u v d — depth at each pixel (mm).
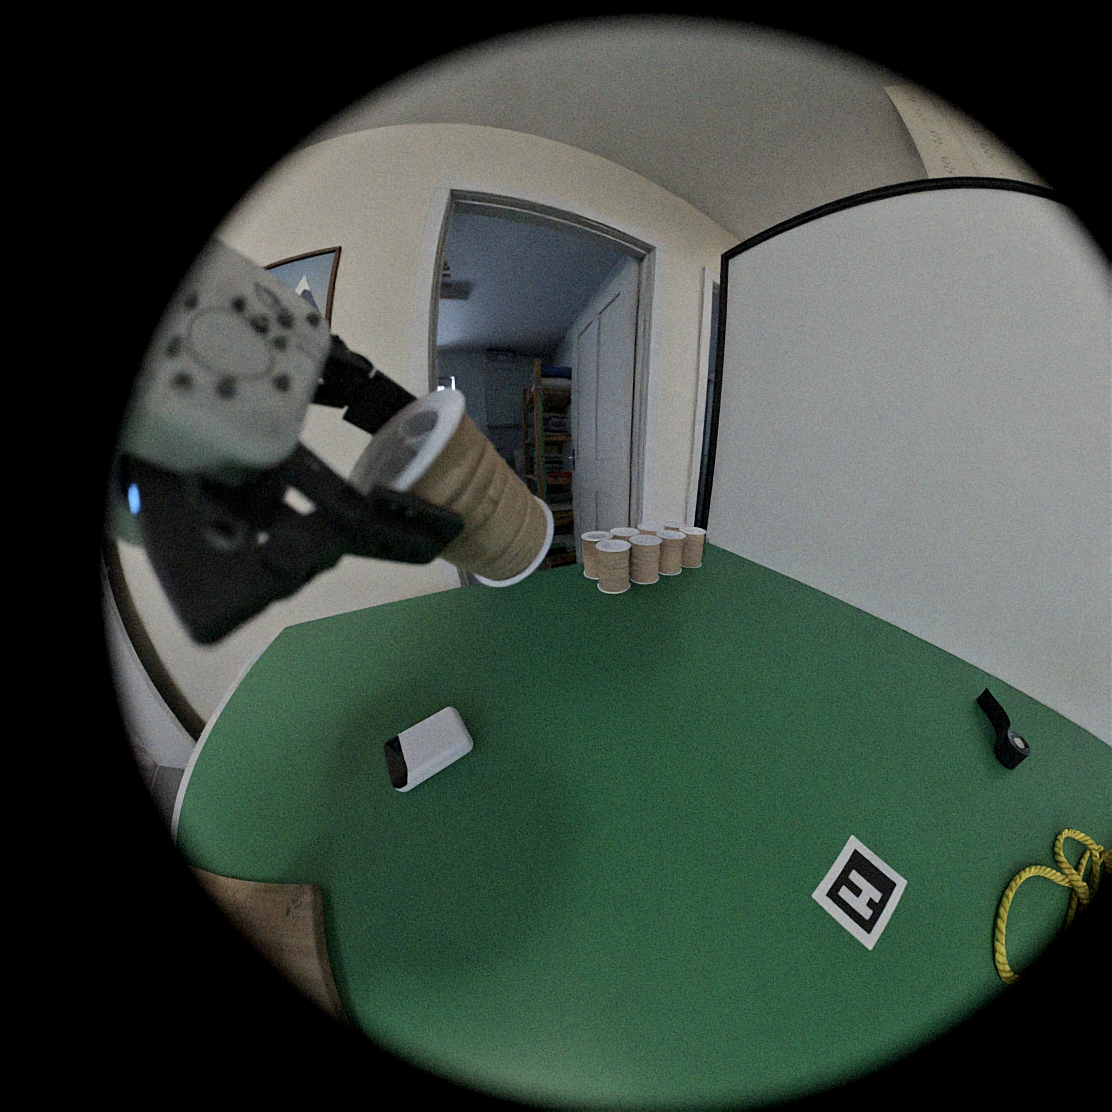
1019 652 206
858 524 463
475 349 2008
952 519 303
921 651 340
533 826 144
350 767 130
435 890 77
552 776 187
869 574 460
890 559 417
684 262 742
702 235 704
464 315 1361
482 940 58
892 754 187
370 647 282
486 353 2032
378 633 314
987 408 203
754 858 127
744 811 164
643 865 127
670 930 84
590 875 117
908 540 380
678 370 971
